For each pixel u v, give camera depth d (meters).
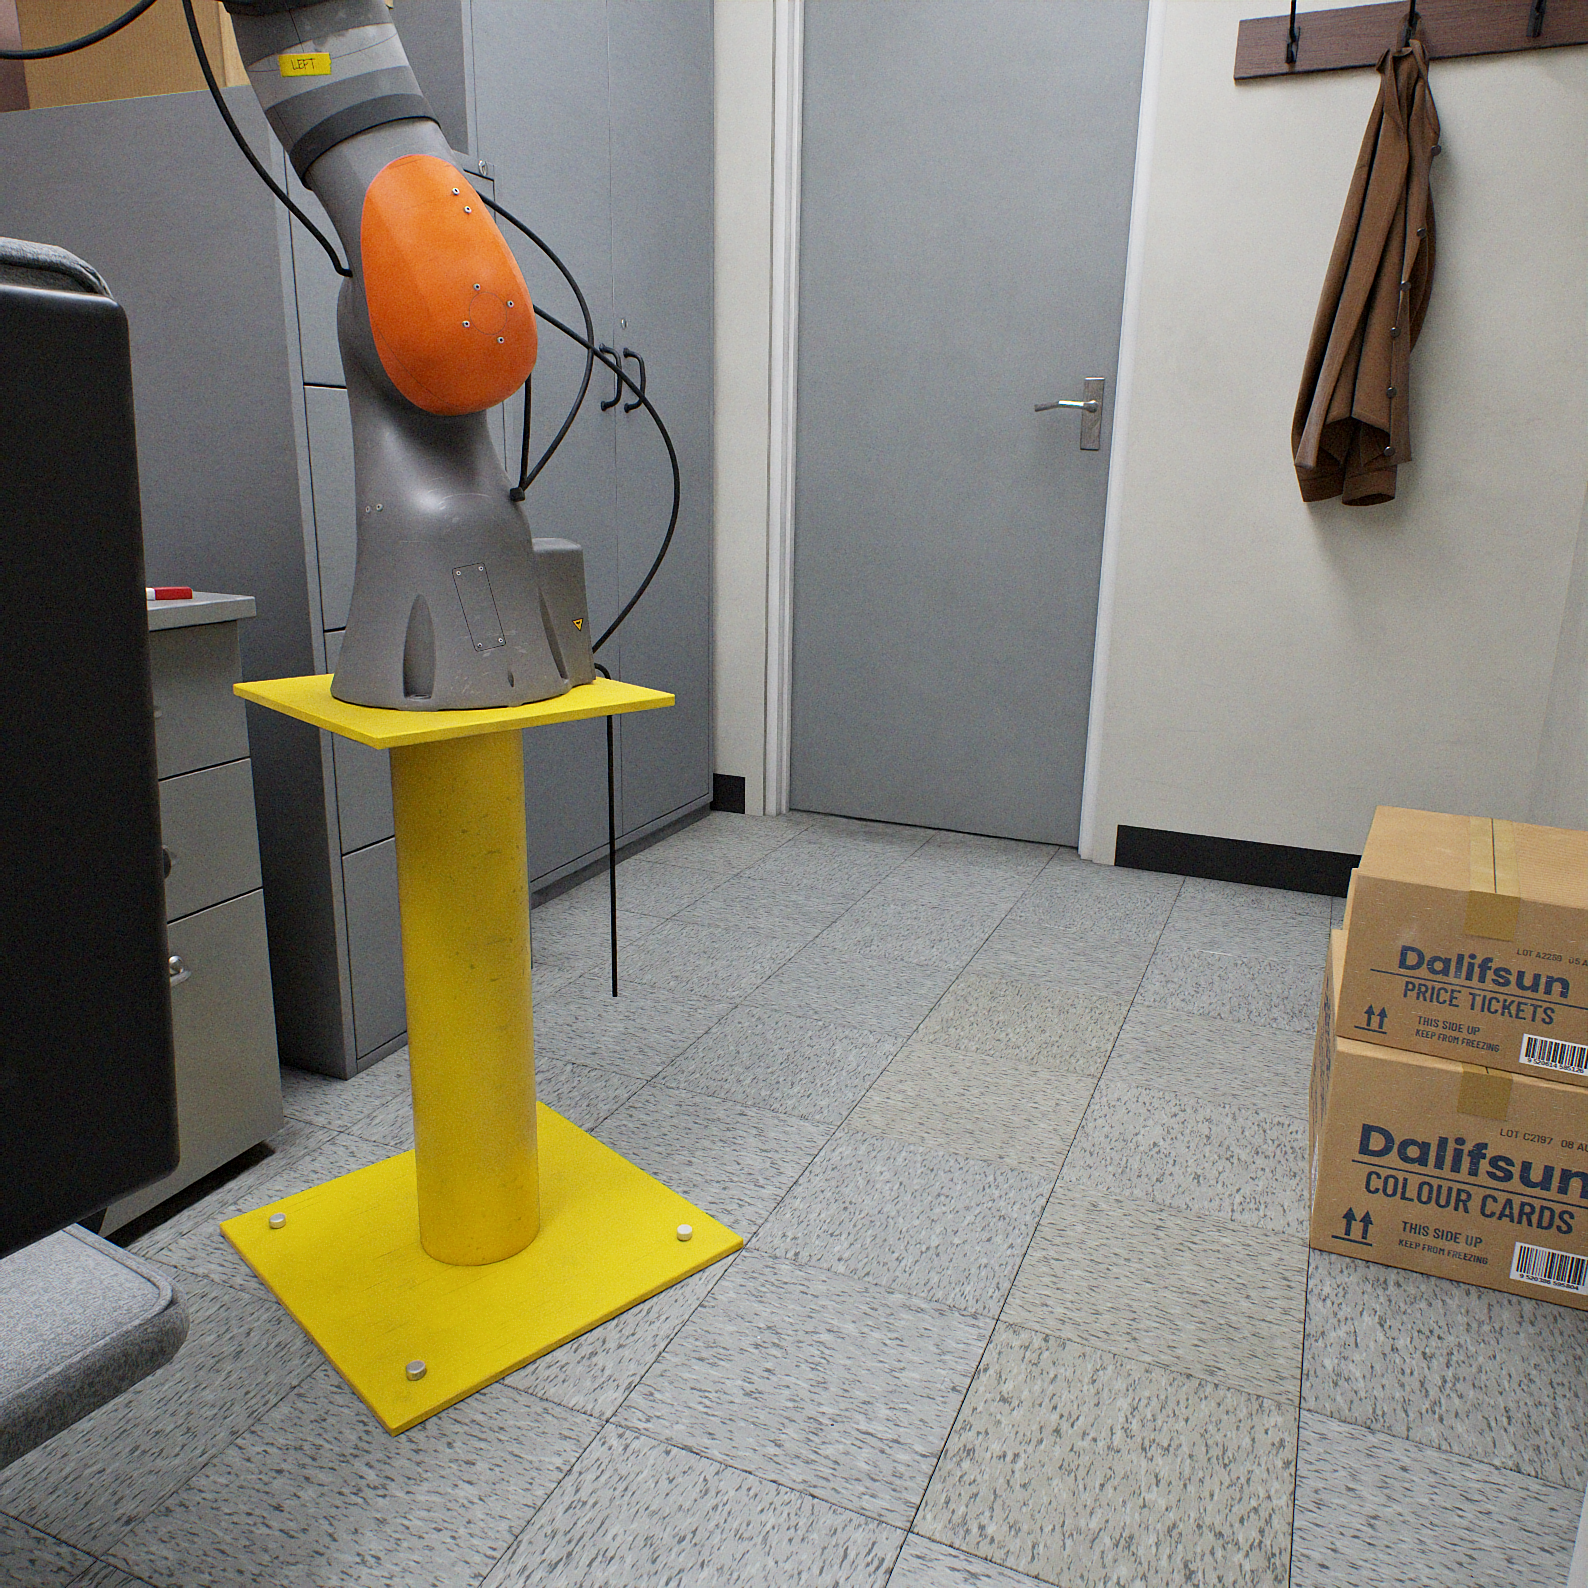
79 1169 0.566
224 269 1.608
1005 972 2.299
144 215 1.639
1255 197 2.501
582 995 2.167
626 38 2.496
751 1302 1.391
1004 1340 1.339
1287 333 2.532
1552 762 2.354
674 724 3.015
